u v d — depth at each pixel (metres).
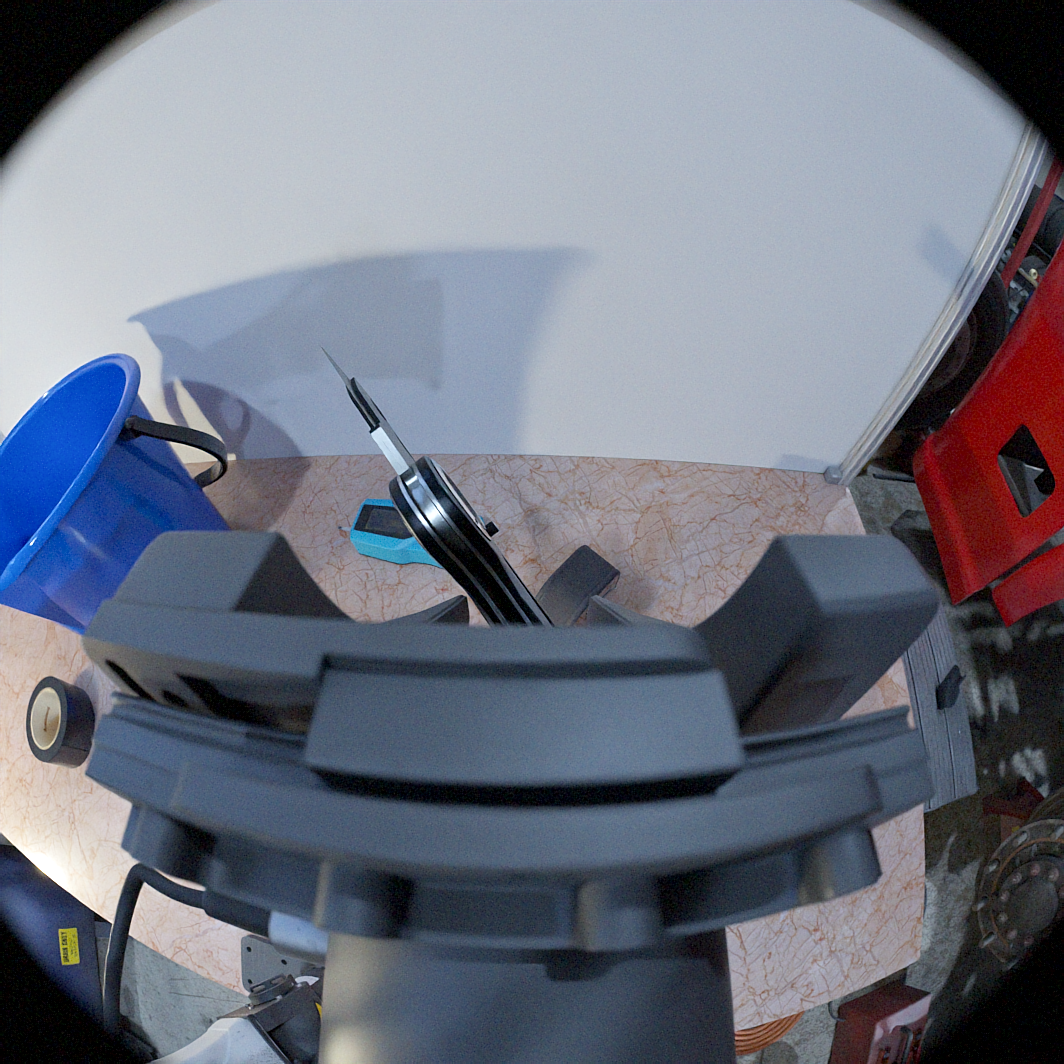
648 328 0.390
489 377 0.451
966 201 0.193
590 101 0.214
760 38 0.146
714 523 0.507
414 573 0.472
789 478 0.545
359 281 0.347
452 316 0.386
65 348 0.340
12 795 0.267
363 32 0.156
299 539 0.493
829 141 0.202
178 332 0.365
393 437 0.143
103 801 0.306
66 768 0.314
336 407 0.485
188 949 0.237
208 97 0.167
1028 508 0.614
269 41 0.143
